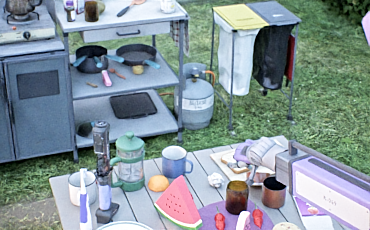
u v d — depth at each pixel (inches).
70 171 133.82
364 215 53.84
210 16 211.89
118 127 140.62
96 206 80.19
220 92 166.14
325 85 170.79
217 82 171.10
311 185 59.70
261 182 81.80
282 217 79.09
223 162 88.40
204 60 183.04
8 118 124.87
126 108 147.62
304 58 185.40
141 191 83.10
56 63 123.02
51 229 117.46
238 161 75.26
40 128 128.60
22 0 123.63
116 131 139.14
